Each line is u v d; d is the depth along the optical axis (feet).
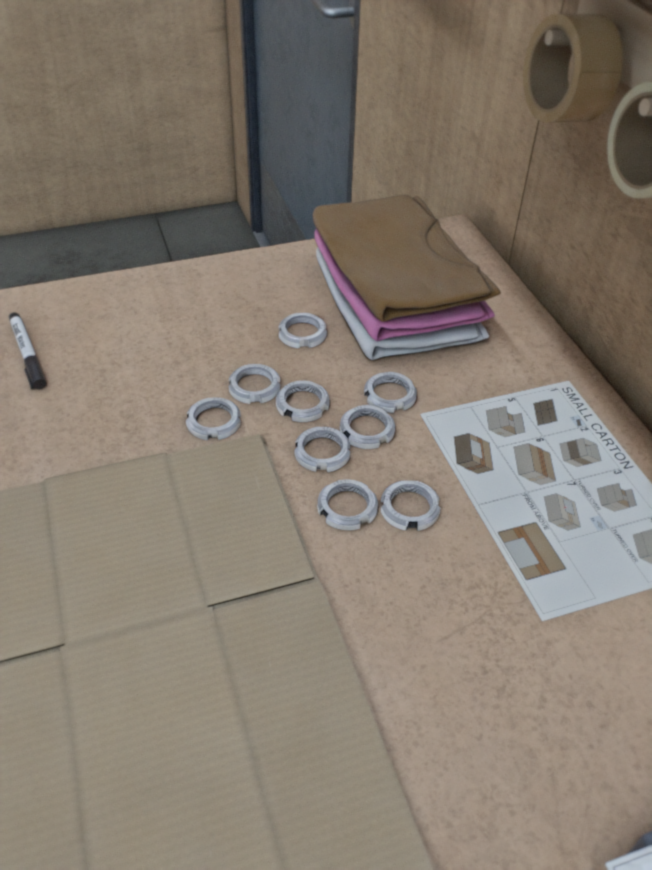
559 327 3.433
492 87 3.686
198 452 2.854
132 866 1.921
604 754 2.158
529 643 2.384
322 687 2.247
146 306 3.472
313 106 6.551
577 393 3.144
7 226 9.126
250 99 8.231
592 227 3.196
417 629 2.408
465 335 3.277
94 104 8.532
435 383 3.170
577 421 3.036
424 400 3.101
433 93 4.259
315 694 2.232
